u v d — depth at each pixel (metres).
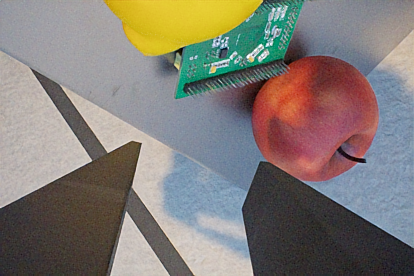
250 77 0.270
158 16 0.155
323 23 0.305
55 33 0.202
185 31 0.160
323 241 0.058
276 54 0.278
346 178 0.370
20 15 0.189
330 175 0.303
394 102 0.372
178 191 0.429
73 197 0.052
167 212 0.427
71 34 0.207
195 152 0.316
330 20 0.307
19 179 0.513
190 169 0.430
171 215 0.425
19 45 0.197
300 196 0.067
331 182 0.374
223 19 0.159
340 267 0.054
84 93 0.232
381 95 0.377
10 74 0.567
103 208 0.052
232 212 0.402
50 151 0.506
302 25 0.294
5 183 0.520
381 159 0.364
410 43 0.379
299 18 0.288
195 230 0.411
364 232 0.060
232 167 0.356
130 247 0.433
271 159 0.299
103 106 0.245
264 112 0.291
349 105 0.278
